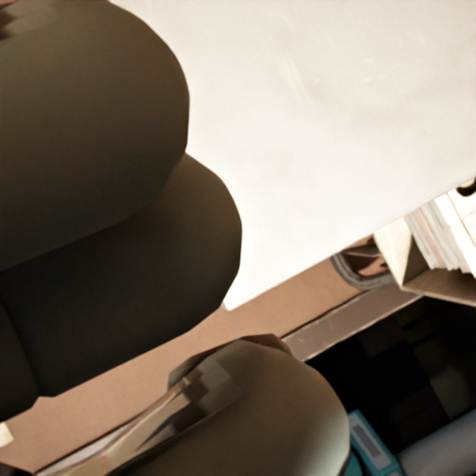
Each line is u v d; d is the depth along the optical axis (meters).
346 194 0.774
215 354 0.109
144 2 0.749
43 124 0.077
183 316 0.098
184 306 0.097
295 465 0.101
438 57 0.778
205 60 0.757
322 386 0.106
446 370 6.426
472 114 0.783
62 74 0.078
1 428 2.063
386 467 3.853
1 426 2.063
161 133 0.081
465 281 1.373
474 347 5.659
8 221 0.077
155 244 0.095
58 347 0.094
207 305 0.099
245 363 0.105
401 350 5.693
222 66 0.758
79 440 2.082
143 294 0.095
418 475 4.030
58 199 0.078
